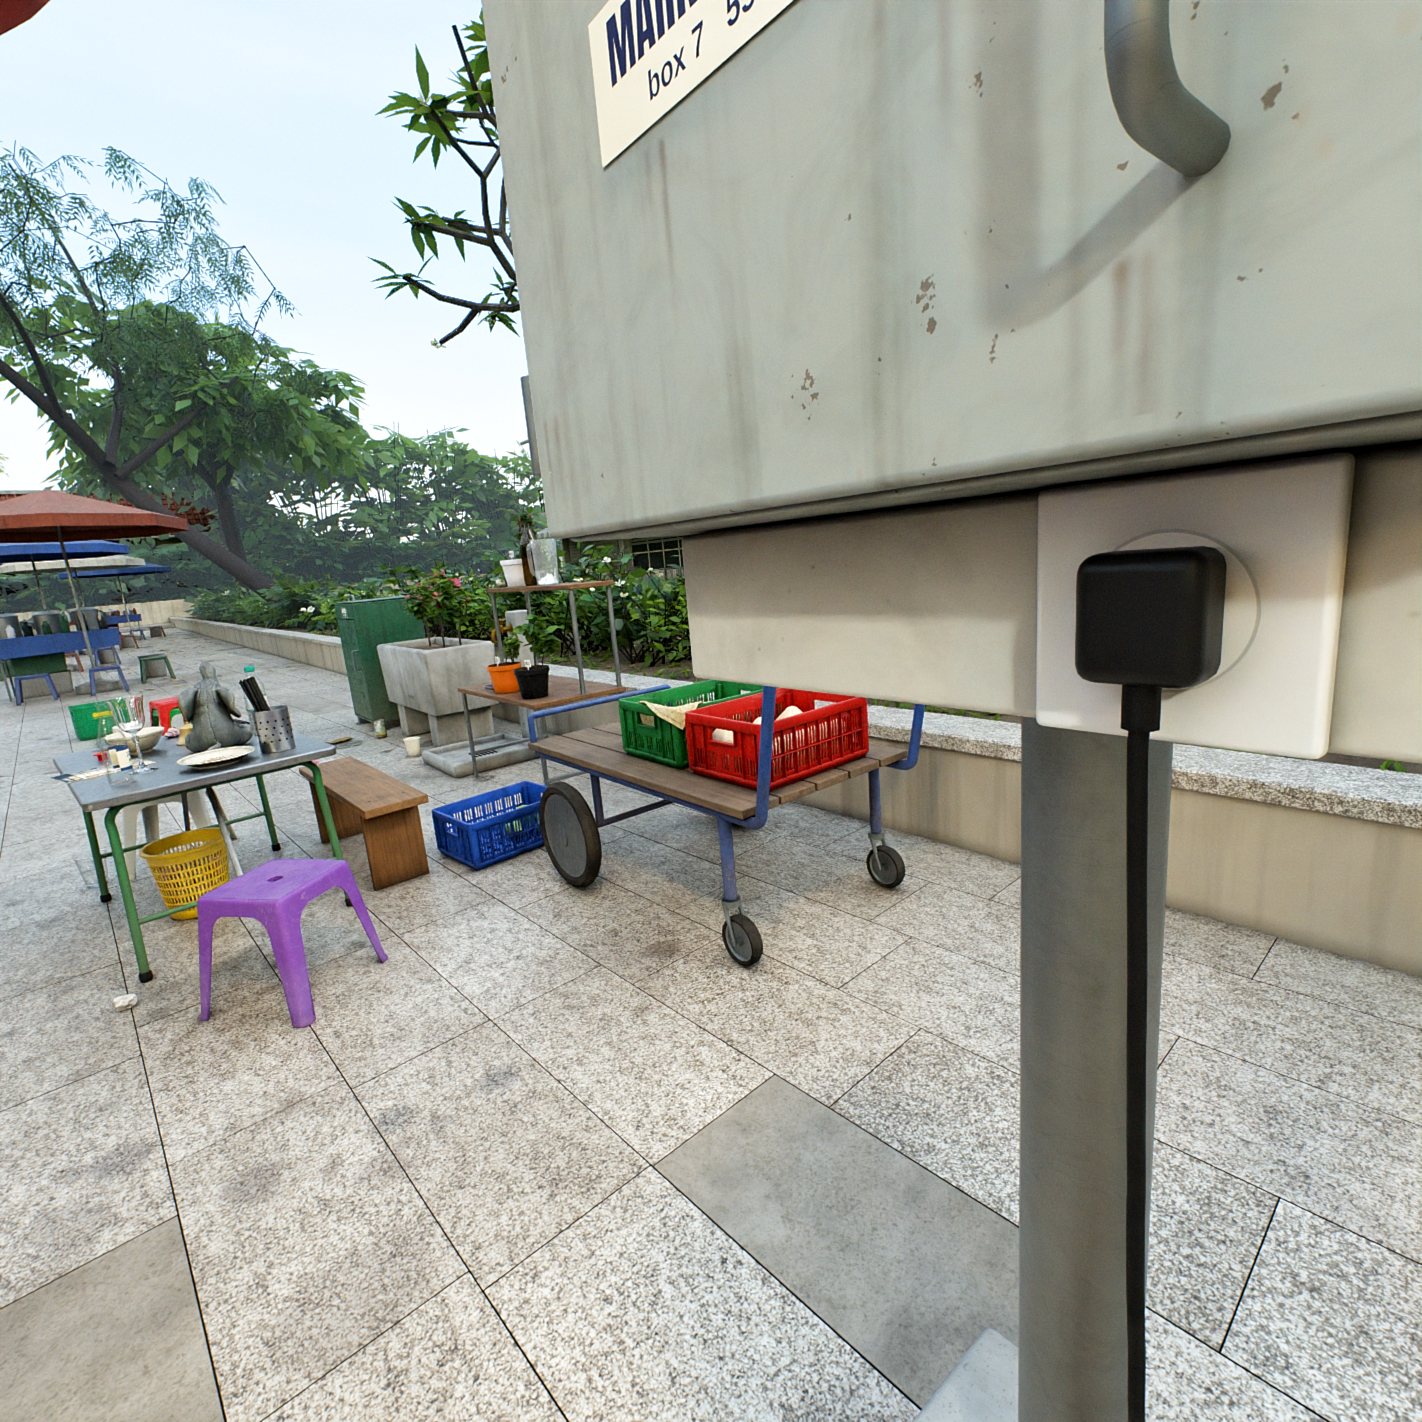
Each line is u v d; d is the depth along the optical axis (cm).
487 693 336.2
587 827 218.3
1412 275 13.4
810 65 22.1
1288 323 14.8
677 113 26.6
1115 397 17.5
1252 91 14.5
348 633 509.7
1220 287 15.5
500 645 370.0
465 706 362.2
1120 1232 44.1
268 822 286.0
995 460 20.1
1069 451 18.6
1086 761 38.5
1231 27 14.6
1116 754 37.9
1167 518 22.4
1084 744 38.4
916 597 31.0
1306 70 13.9
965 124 18.9
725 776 186.4
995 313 19.3
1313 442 17.1
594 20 28.9
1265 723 21.5
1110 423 17.7
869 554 32.4
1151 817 38.8
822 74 21.8
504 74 34.7
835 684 35.4
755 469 27.1
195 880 234.1
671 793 187.5
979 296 19.5
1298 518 20.0
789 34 22.4
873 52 20.4
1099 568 22.0
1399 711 19.9
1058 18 16.9
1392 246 13.5
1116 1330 45.6
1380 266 13.7
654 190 28.4
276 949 170.2
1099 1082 42.0
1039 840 41.4
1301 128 14.1
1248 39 14.4
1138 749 22.7
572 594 303.7
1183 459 18.9
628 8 27.3
